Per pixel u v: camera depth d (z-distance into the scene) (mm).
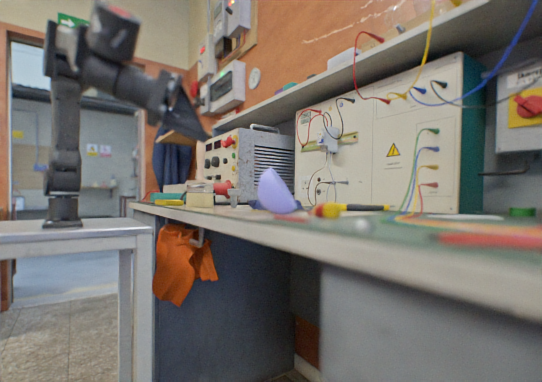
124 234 650
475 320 212
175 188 2161
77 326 1856
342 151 965
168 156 2590
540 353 182
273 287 1353
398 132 799
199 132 505
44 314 2030
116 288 2609
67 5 2245
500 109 671
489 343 204
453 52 750
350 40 1157
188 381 1131
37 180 4497
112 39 408
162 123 484
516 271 175
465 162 697
